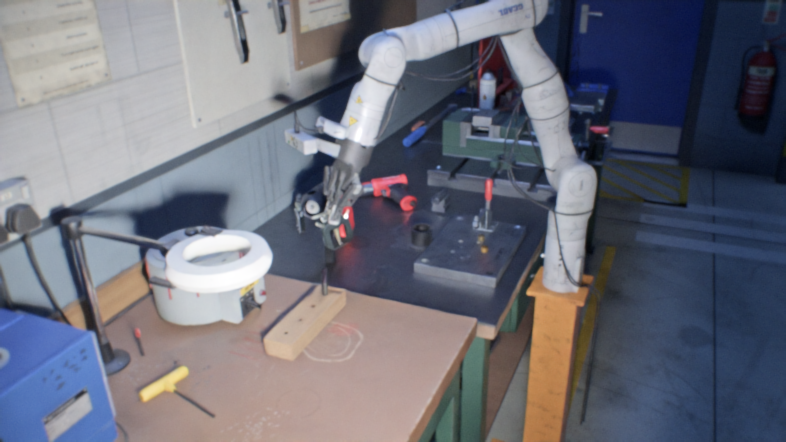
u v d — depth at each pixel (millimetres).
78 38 1180
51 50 1134
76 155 1221
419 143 2452
